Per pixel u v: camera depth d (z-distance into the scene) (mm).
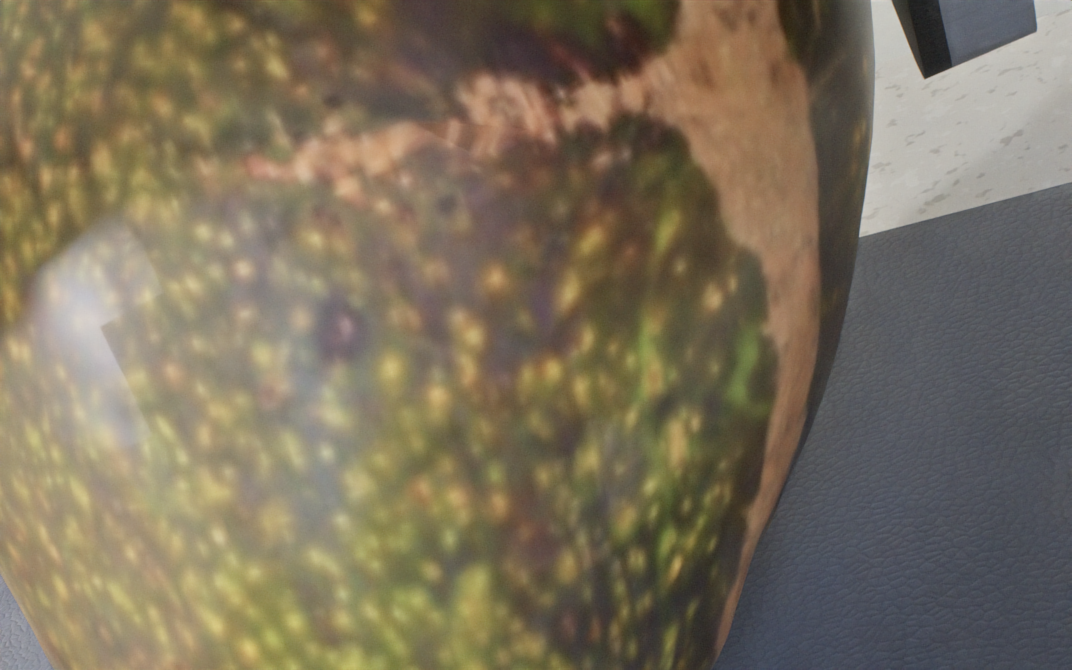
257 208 120
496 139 120
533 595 125
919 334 184
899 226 211
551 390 123
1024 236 189
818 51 133
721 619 139
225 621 126
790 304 131
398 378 120
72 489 129
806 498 172
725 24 127
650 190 124
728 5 127
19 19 127
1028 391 170
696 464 129
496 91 121
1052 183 203
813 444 178
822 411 182
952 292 187
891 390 179
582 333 123
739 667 159
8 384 131
